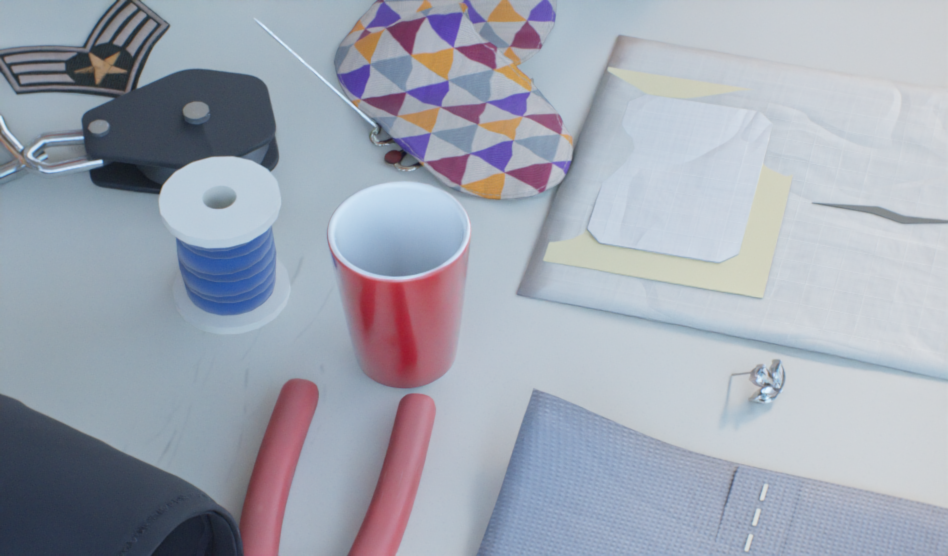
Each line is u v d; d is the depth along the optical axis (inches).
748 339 33.68
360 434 32.64
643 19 38.52
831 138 36.37
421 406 32.33
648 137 36.46
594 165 36.04
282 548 31.33
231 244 32.73
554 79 37.57
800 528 31.21
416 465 31.69
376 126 36.60
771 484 31.68
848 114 36.71
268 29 38.56
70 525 27.21
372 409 32.95
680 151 36.23
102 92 37.52
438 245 32.87
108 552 26.98
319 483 32.07
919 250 34.76
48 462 27.84
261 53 38.15
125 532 27.16
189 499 28.00
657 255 34.77
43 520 27.24
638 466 31.90
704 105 36.93
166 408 33.04
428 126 36.53
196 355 33.71
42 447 28.06
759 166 35.96
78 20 38.82
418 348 32.39
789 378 33.16
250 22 38.69
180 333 34.01
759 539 31.05
